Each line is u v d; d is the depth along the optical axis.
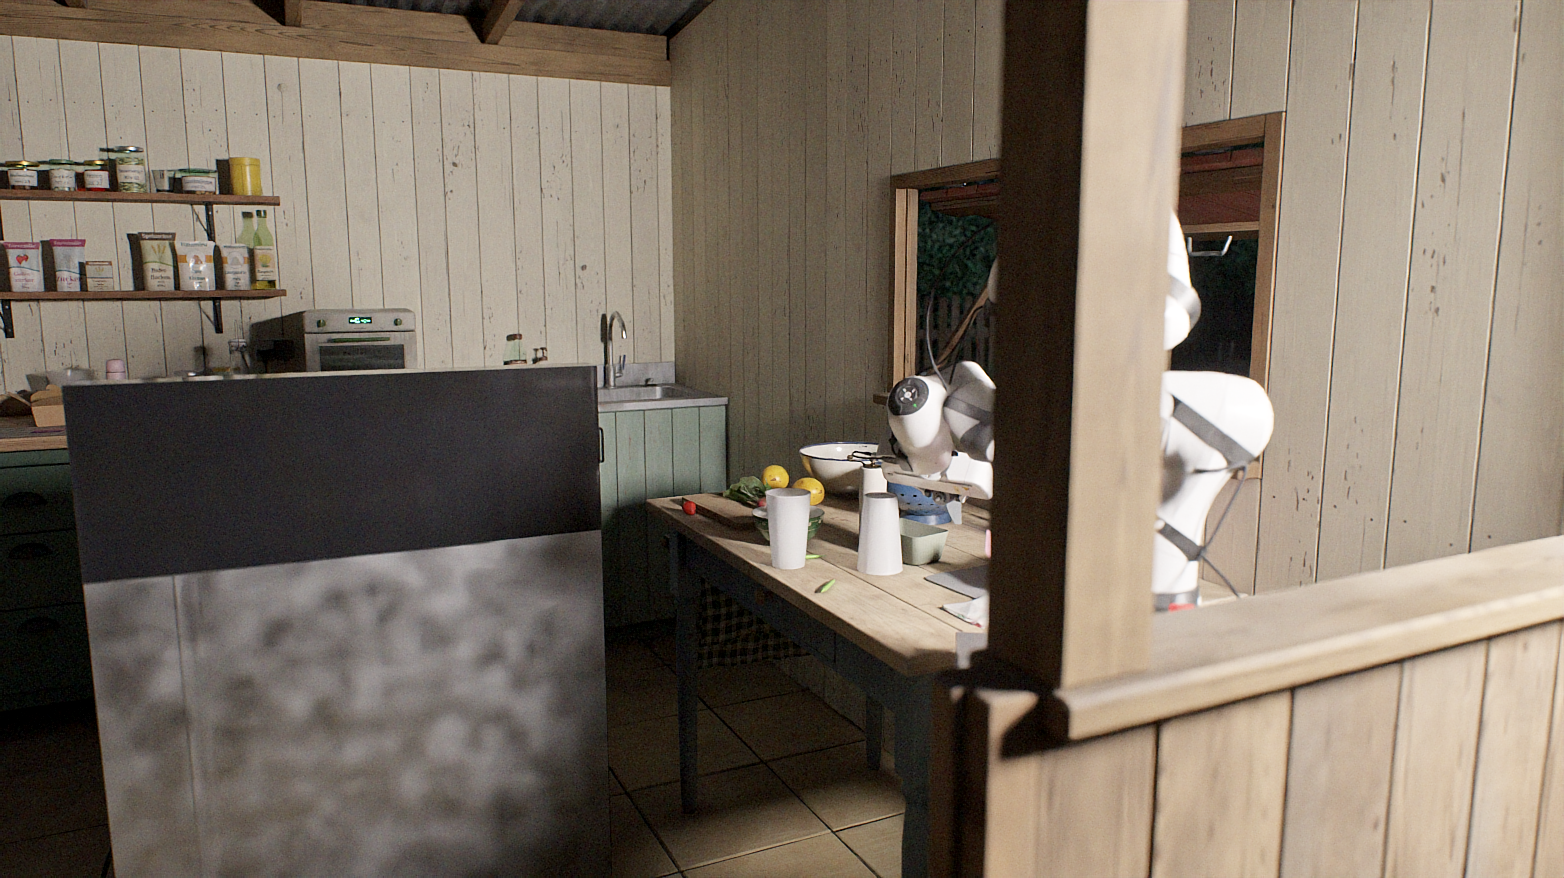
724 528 2.239
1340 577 1.615
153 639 1.521
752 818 2.580
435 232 3.849
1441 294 1.445
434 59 3.754
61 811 2.611
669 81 4.141
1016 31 0.713
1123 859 0.794
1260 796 0.853
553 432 1.728
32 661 2.978
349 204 3.710
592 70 4.004
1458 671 0.956
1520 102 1.336
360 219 3.732
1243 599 0.930
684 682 2.542
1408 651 0.865
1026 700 0.722
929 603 1.722
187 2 3.449
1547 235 1.318
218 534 1.539
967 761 0.737
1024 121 0.712
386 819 1.698
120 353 3.466
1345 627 0.855
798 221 3.215
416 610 1.673
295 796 1.634
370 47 3.658
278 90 3.565
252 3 3.531
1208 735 0.815
